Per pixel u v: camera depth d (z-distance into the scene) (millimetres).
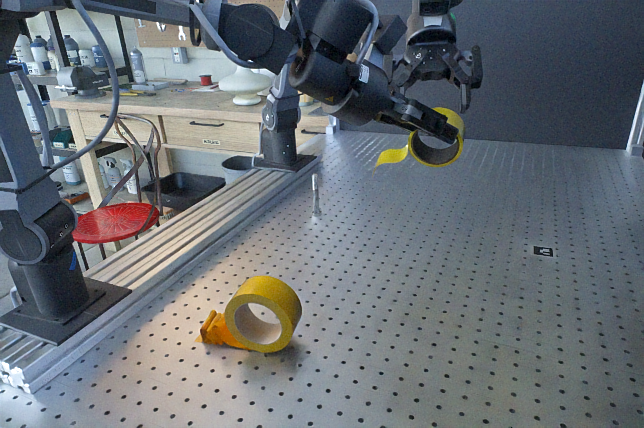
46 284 600
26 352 572
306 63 488
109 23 2803
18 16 495
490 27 1302
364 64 507
